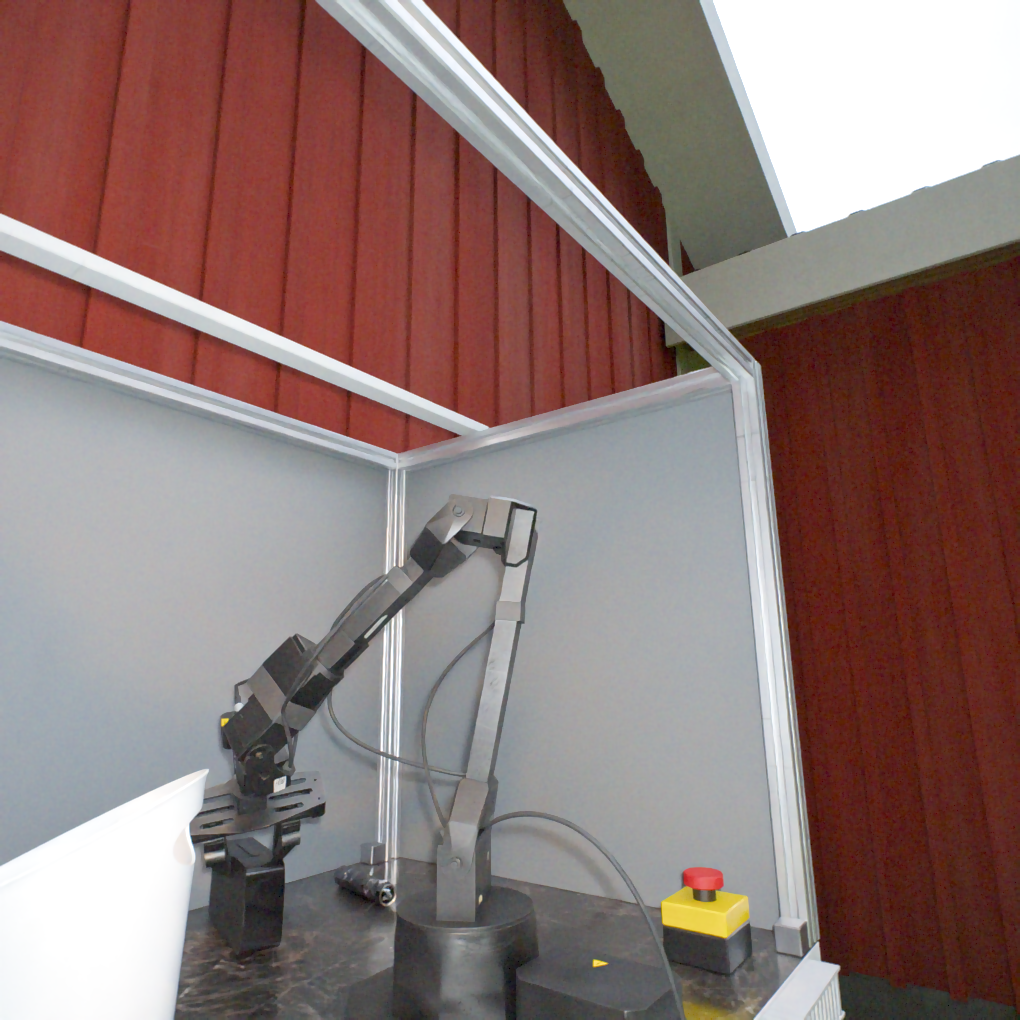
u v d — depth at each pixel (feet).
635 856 2.910
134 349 3.540
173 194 3.846
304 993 2.097
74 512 2.730
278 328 4.287
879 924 7.442
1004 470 7.456
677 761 2.875
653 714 2.973
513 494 3.644
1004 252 7.668
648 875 2.863
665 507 3.111
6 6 3.246
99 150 3.547
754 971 2.210
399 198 5.404
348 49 5.184
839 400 8.648
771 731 2.585
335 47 5.074
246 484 3.365
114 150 3.563
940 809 7.303
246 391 4.036
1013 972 6.697
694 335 2.532
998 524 7.441
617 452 3.311
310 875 3.331
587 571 3.293
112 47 3.686
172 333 3.720
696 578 2.966
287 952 2.412
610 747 3.064
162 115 3.864
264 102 4.463
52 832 2.514
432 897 2.116
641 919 2.692
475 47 6.644
